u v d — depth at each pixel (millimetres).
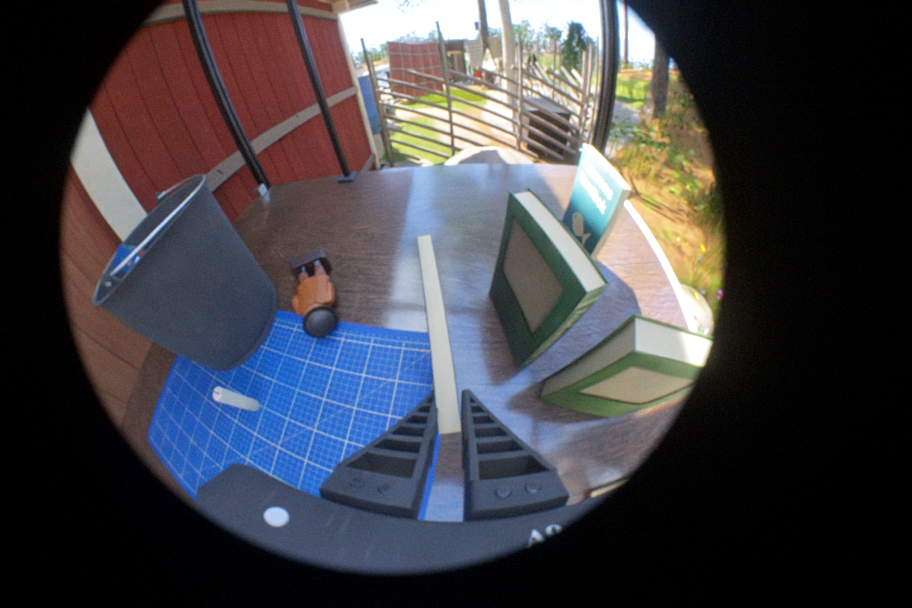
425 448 59
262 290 369
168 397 263
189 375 307
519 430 193
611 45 247
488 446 57
